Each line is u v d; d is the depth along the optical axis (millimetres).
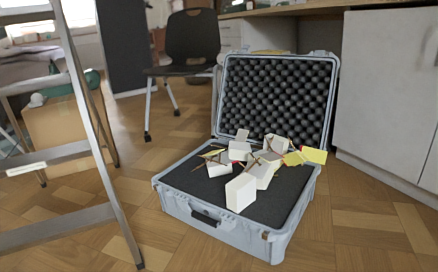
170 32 1614
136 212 929
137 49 2586
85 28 4380
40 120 1070
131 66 2613
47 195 1046
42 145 1109
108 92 3037
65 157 587
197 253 733
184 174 896
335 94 1113
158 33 3632
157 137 1598
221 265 686
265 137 919
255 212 683
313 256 682
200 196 770
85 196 1035
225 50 1913
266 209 690
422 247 648
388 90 822
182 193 775
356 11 855
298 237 758
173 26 1606
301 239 749
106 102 2568
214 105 1380
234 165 930
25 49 2070
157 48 3704
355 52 911
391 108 827
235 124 1101
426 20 650
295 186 778
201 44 1605
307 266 652
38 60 2148
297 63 931
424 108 717
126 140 1587
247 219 651
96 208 672
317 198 928
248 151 920
